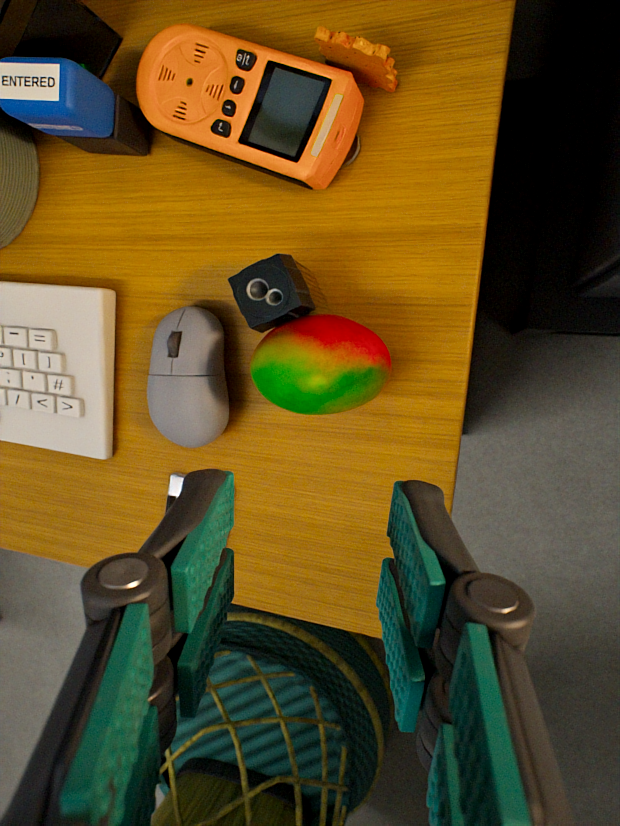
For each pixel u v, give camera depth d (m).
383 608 0.146
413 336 0.325
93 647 0.086
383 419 0.340
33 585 1.527
